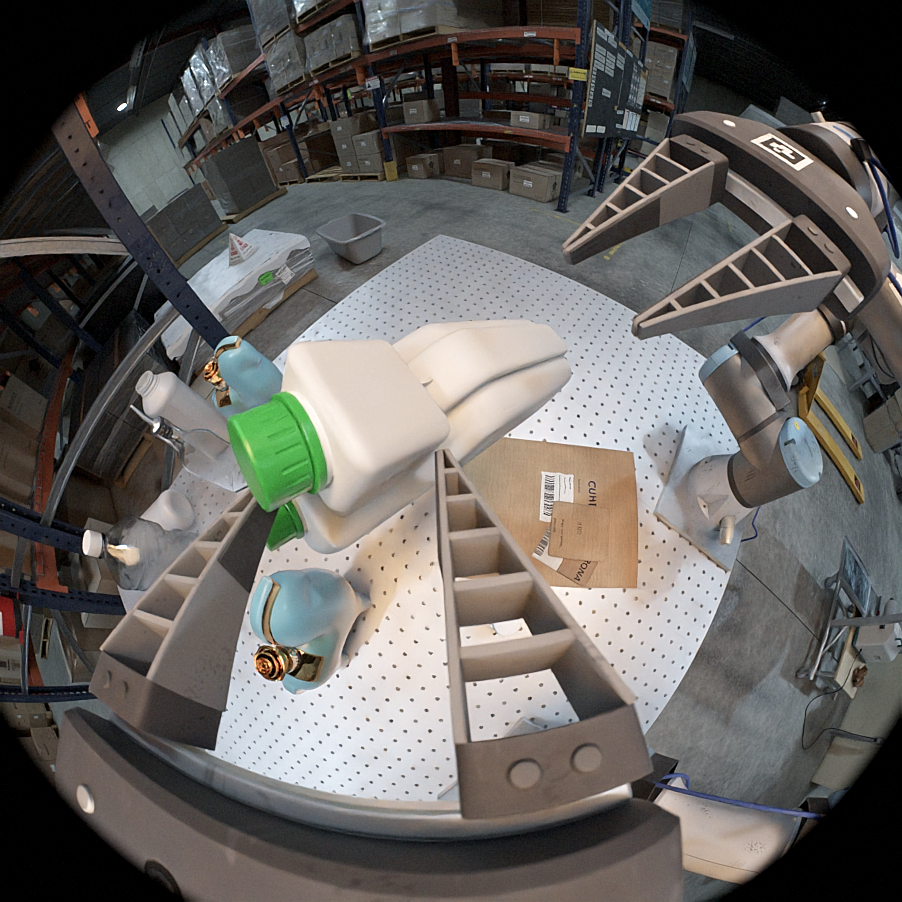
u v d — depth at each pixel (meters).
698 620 0.310
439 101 3.789
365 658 0.337
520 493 0.412
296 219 2.652
